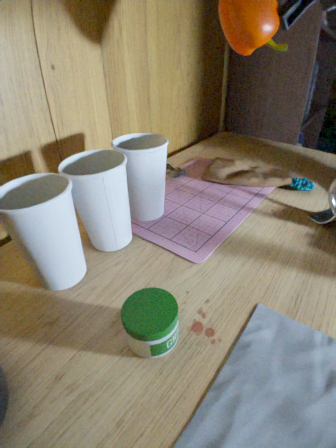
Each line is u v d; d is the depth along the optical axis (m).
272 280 0.349
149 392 0.231
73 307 0.307
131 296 0.263
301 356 0.260
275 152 0.767
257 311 0.306
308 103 0.954
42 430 0.198
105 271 0.357
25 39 0.337
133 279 0.346
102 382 0.237
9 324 0.282
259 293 0.330
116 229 0.366
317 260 0.383
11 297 0.314
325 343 0.272
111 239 0.373
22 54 0.344
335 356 0.259
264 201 0.524
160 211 0.458
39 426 0.200
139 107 0.596
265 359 0.258
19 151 0.399
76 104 0.457
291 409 0.218
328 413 0.213
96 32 0.431
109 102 0.519
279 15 0.294
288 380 0.240
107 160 0.374
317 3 0.633
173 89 0.677
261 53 0.791
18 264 0.363
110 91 0.510
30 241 0.267
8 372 0.236
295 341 0.274
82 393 0.227
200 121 0.851
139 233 0.424
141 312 0.247
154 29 0.542
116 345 0.269
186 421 0.212
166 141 0.411
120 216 0.360
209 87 0.825
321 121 1.423
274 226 0.453
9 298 0.312
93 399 0.223
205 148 0.781
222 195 0.535
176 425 0.209
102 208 0.335
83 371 0.244
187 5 0.597
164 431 0.205
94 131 0.514
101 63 0.467
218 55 0.803
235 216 0.471
